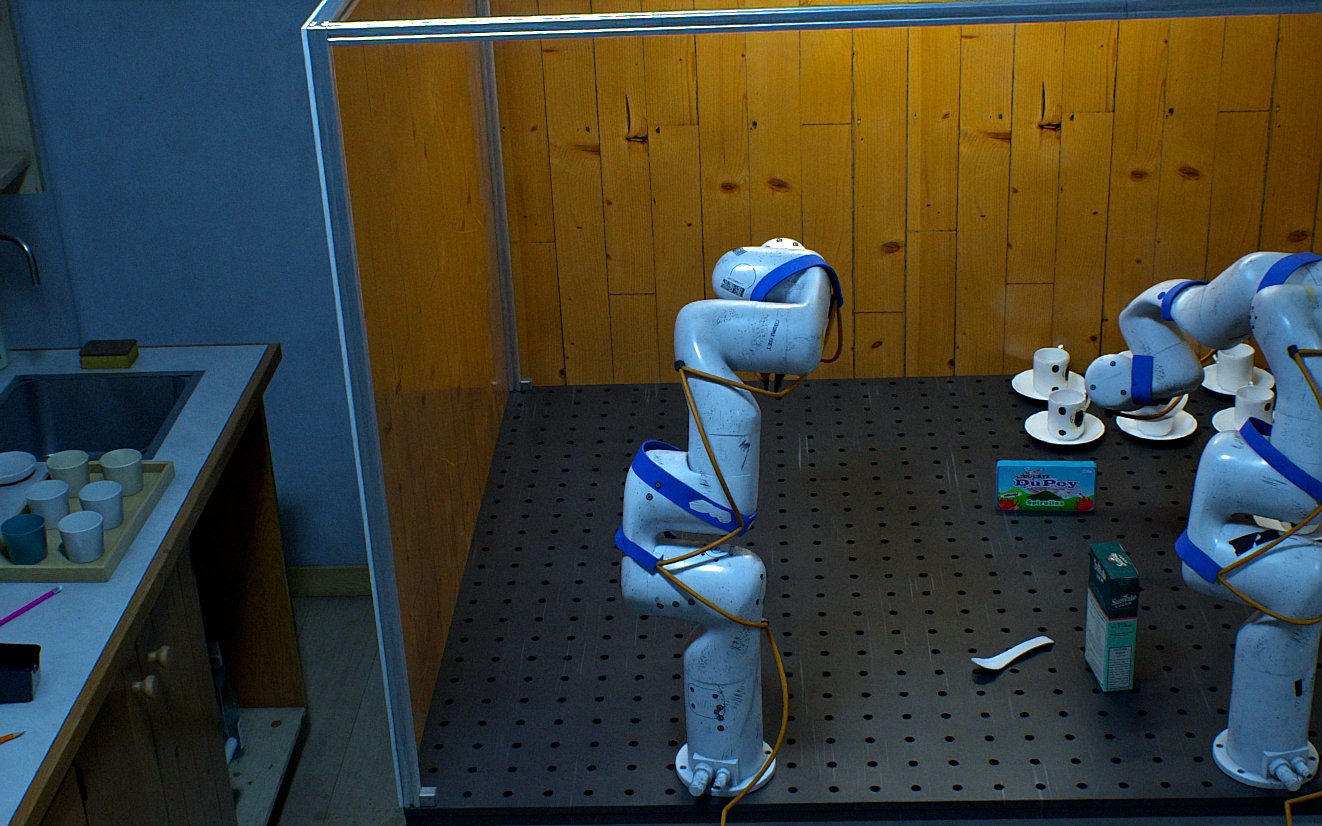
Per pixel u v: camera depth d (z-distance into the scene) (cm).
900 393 341.9
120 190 417.1
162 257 423.5
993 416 332.2
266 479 375.5
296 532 452.0
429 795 240.8
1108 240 335.5
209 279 425.3
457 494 288.7
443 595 274.2
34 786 244.1
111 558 290.6
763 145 330.3
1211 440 232.0
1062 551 290.7
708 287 341.8
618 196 335.1
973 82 324.3
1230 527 232.2
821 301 233.3
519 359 349.1
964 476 313.3
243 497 377.4
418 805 241.3
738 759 240.4
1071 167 330.1
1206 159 328.6
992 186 332.0
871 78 324.6
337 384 435.2
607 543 298.7
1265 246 335.0
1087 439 321.1
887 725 252.8
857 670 264.6
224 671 376.7
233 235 420.6
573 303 344.0
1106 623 253.4
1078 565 286.8
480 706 260.7
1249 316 230.1
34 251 406.0
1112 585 250.0
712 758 240.4
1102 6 195.5
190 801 312.5
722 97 326.9
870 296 341.5
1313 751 242.2
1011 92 324.8
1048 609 276.3
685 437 330.1
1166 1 195.1
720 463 227.5
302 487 446.8
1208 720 250.8
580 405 343.2
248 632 390.7
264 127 409.8
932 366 346.9
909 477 314.3
